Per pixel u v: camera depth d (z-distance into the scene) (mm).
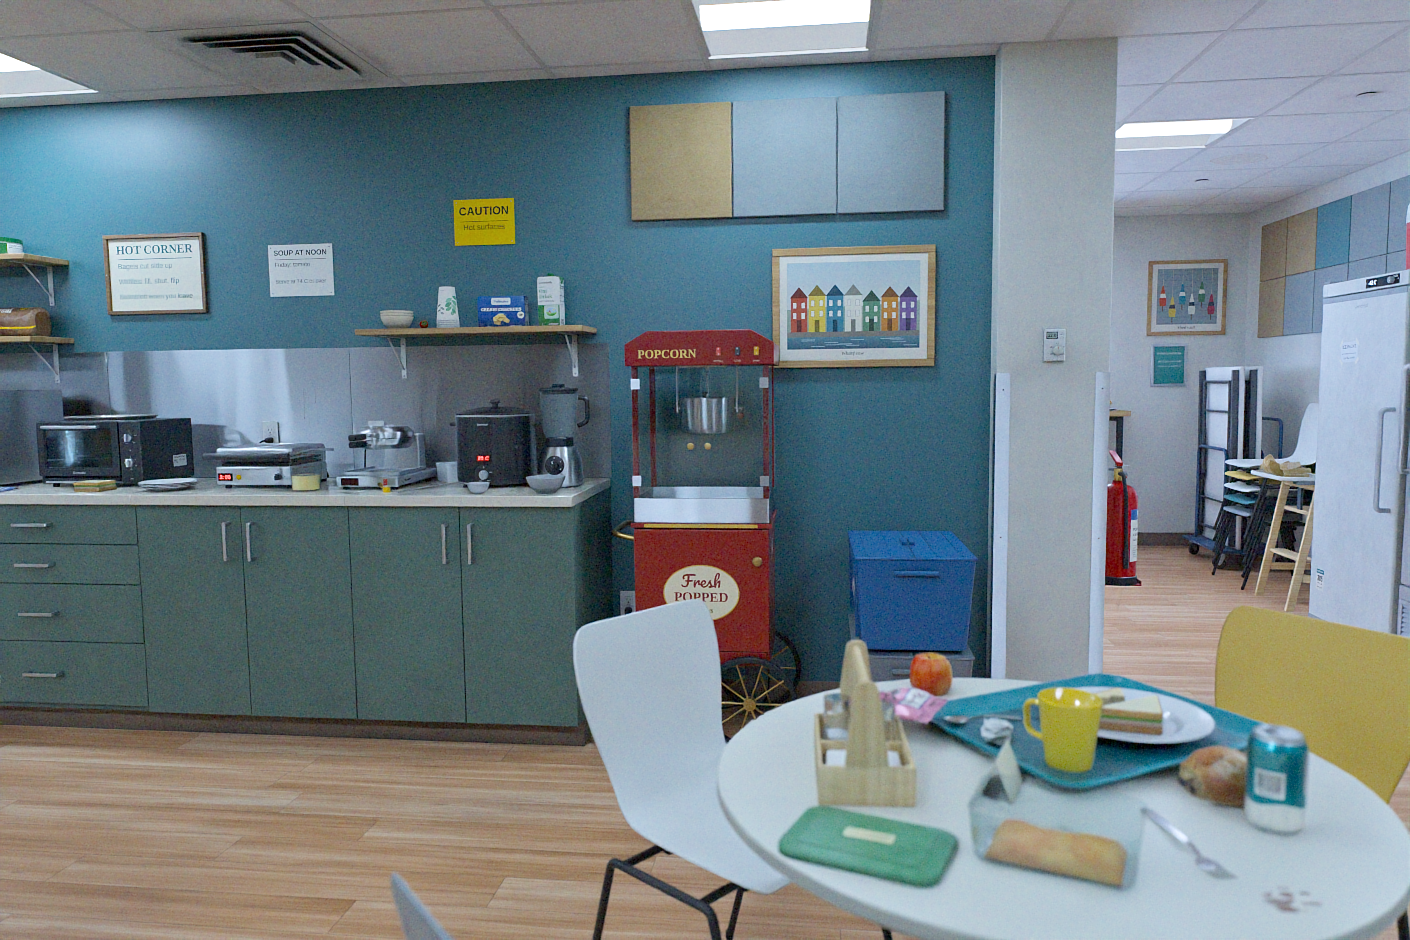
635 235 3823
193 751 3494
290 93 3947
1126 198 6545
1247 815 1224
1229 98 4197
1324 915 1022
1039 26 3305
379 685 3491
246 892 2518
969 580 3089
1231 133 4803
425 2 3033
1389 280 4013
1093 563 3594
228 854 2723
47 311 4086
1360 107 4364
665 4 3072
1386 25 3336
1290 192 6400
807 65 3681
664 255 3816
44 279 4161
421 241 3935
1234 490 6457
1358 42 3504
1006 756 1346
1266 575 5713
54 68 3617
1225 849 1166
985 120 3618
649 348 3369
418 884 2548
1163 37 3428
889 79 3648
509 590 3395
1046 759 1418
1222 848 1168
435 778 3230
